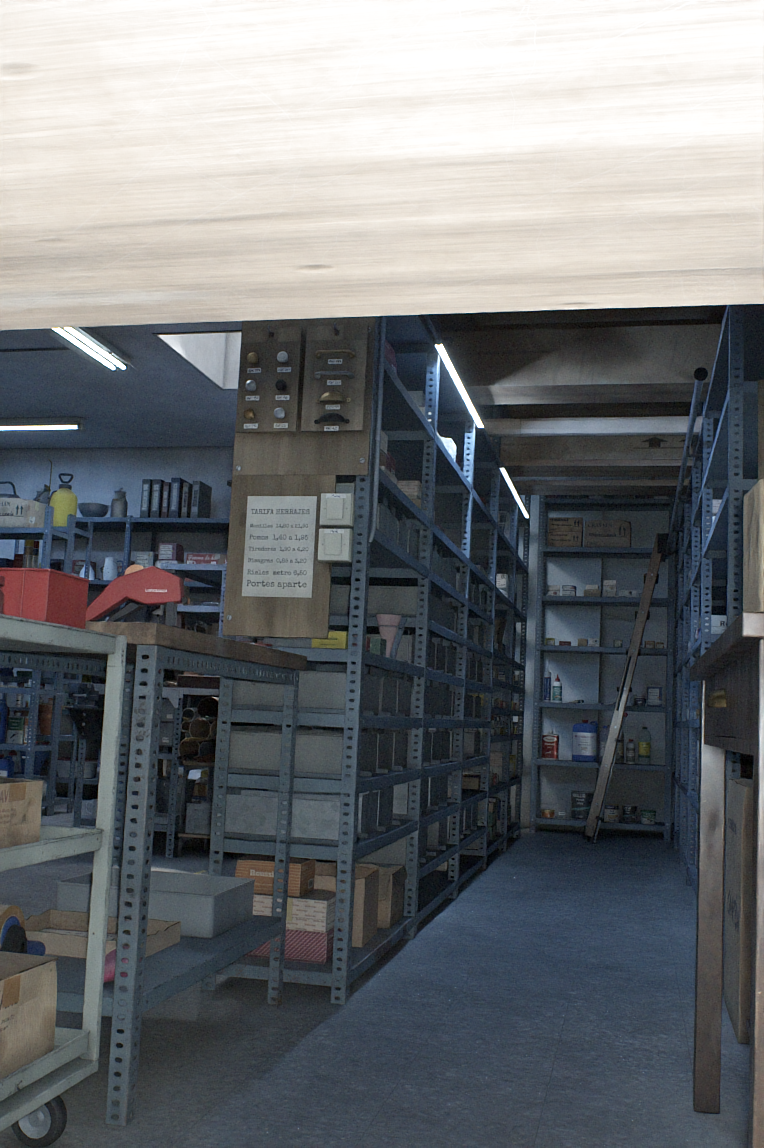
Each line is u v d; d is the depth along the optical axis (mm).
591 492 6615
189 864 5432
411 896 3879
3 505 7452
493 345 4641
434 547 4413
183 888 2938
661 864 6294
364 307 340
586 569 8287
